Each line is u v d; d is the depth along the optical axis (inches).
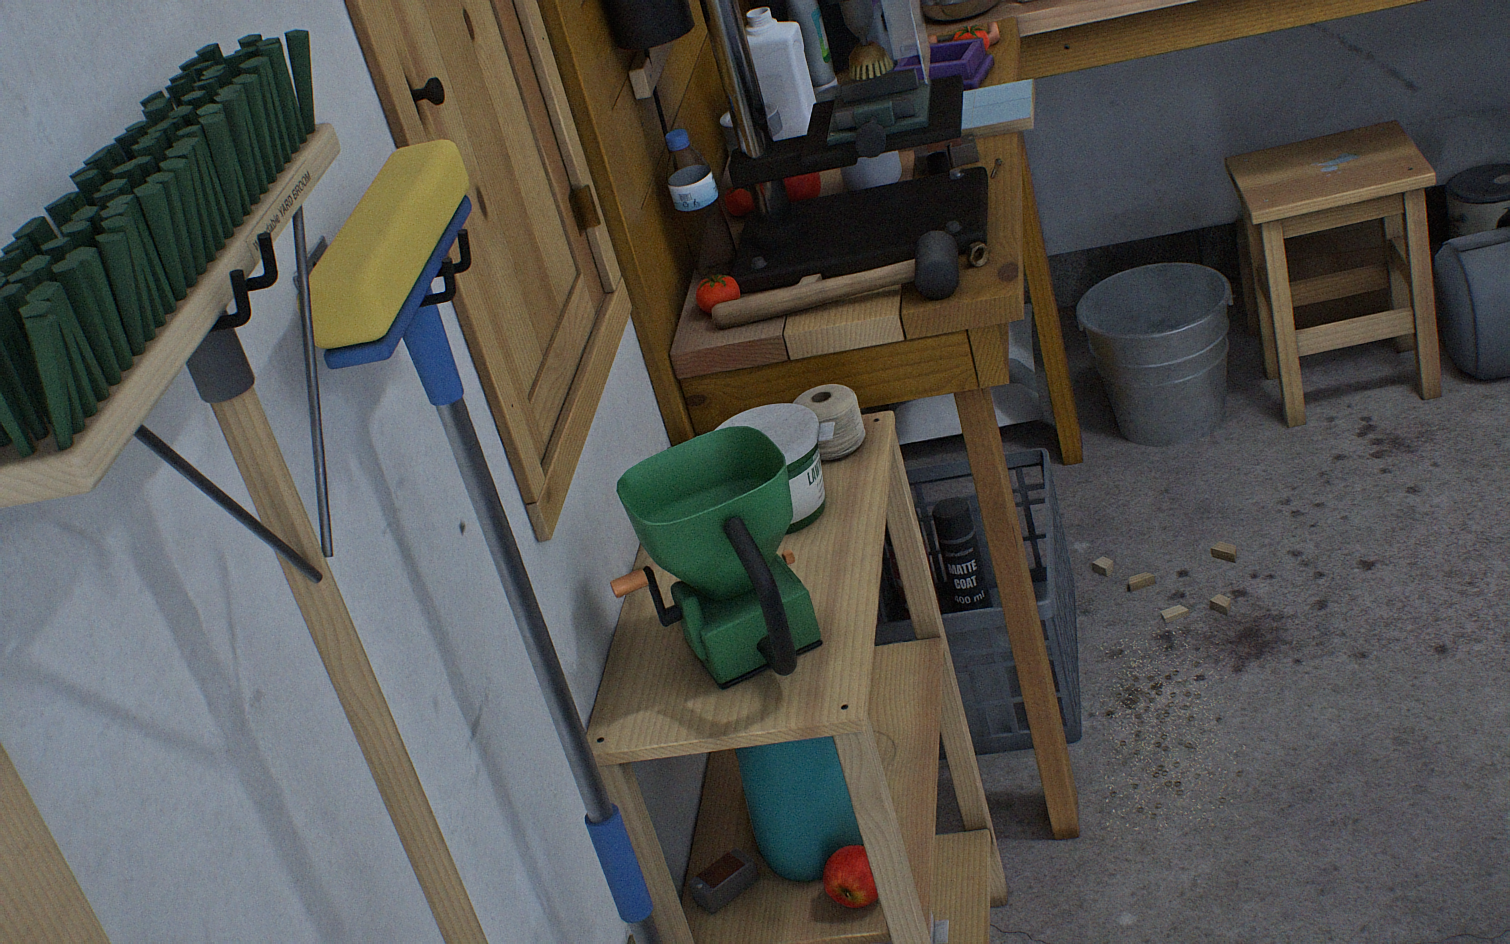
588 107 92.28
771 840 88.35
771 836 88.21
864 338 97.46
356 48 68.83
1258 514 138.07
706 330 100.30
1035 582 137.32
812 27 121.05
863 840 80.89
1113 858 112.88
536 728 75.82
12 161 47.03
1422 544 130.58
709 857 92.18
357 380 64.55
